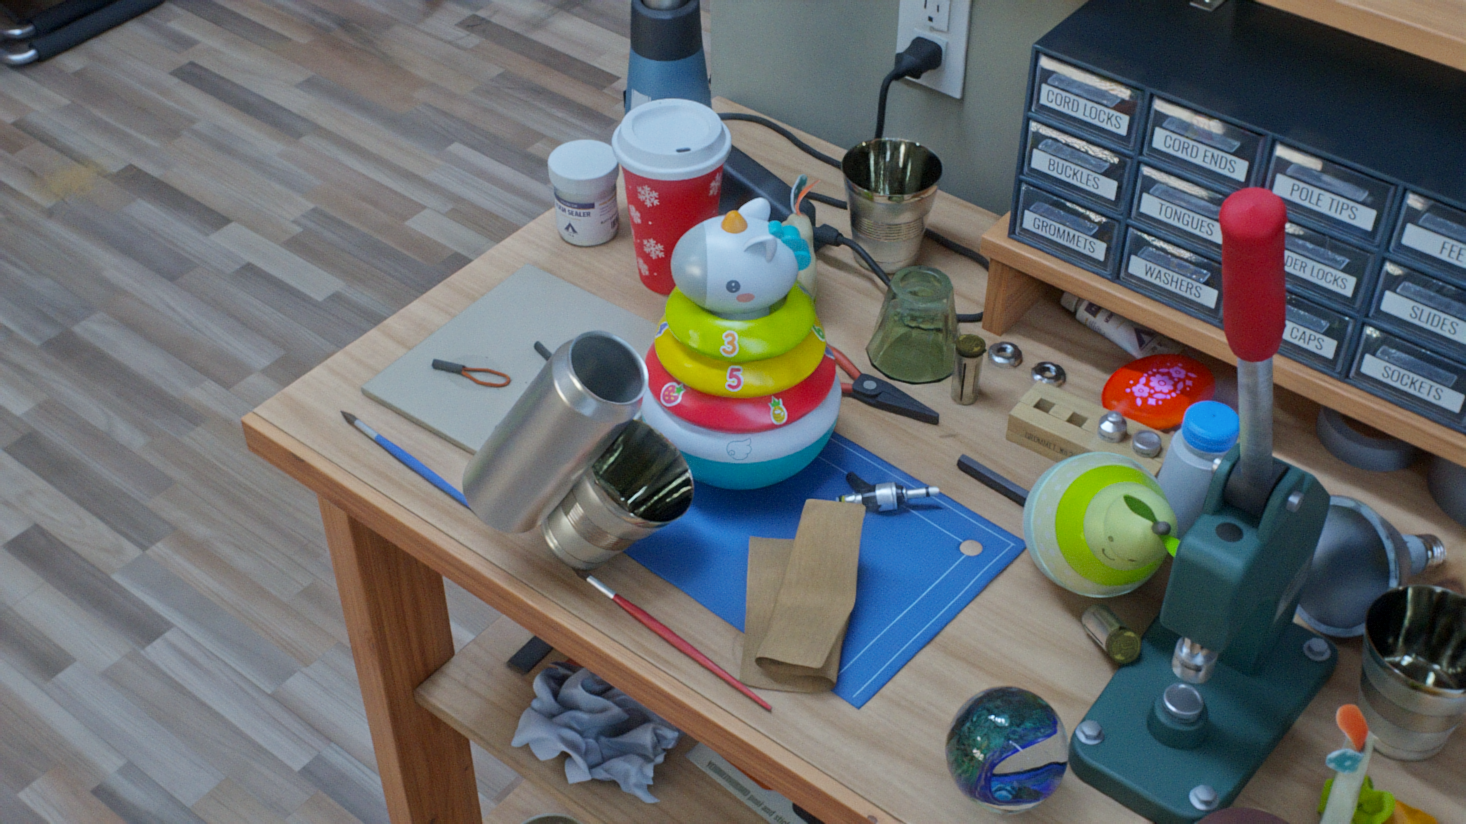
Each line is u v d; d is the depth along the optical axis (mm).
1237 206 762
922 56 1505
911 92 1576
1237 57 1248
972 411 1375
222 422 2696
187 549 2498
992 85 1513
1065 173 1306
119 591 2439
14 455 2641
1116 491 1139
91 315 2888
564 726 1535
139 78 3430
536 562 1256
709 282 1195
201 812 2169
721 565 1251
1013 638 1204
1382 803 1067
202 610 2413
